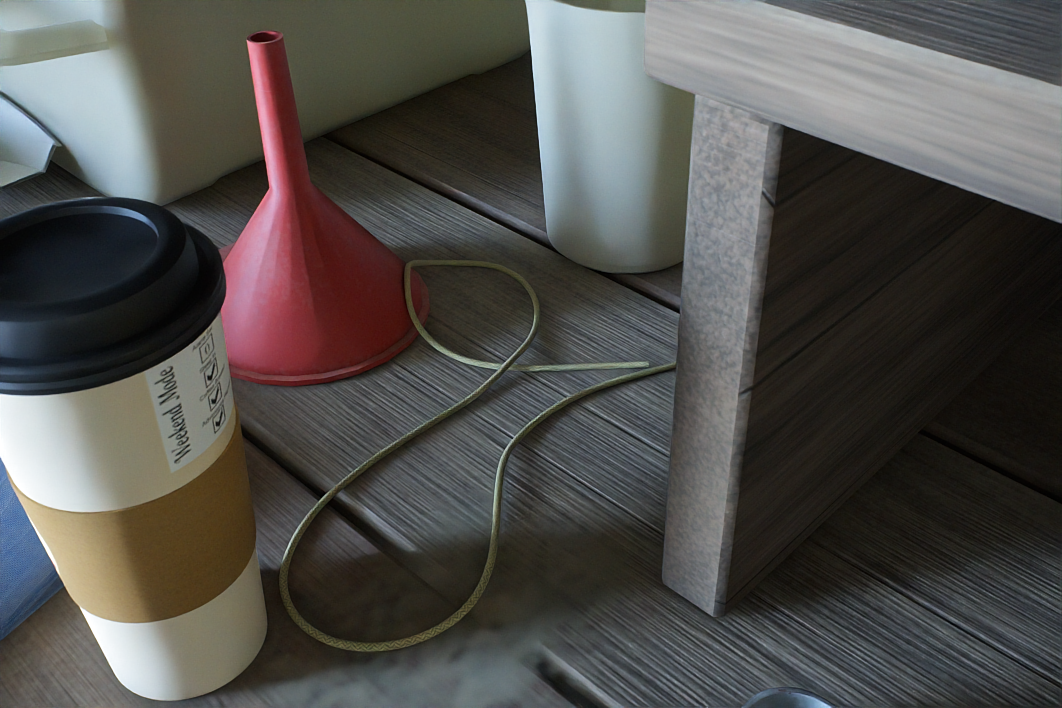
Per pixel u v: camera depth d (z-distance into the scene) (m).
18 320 0.290
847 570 0.440
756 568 0.422
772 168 0.305
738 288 0.332
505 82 0.821
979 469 0.484
